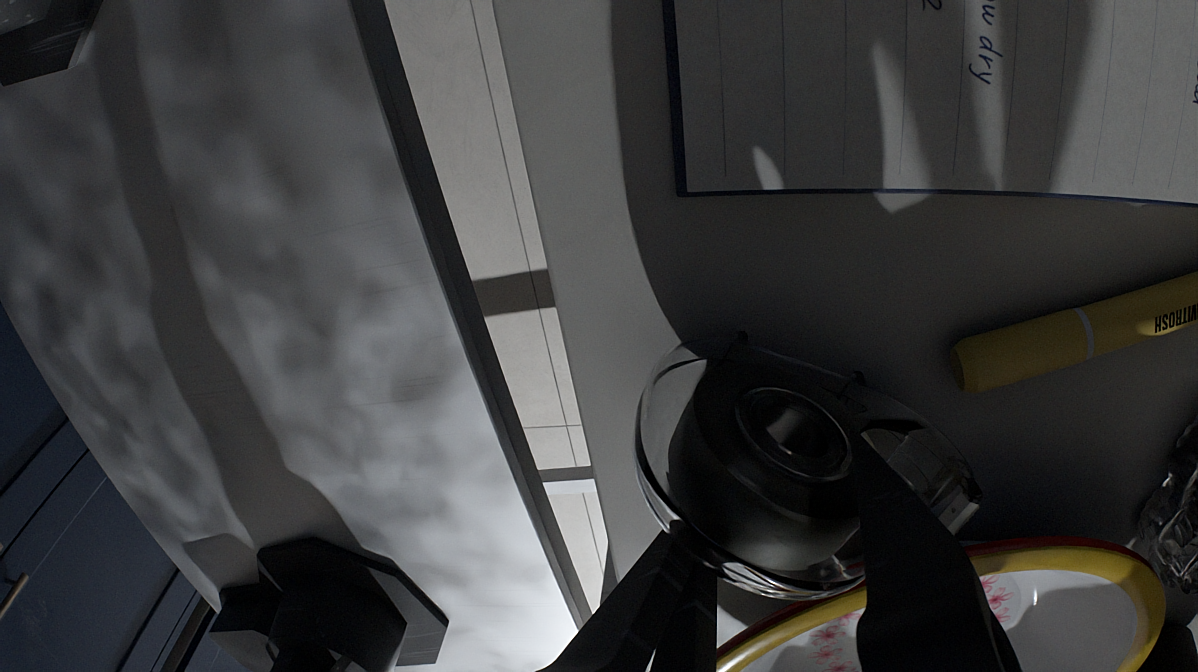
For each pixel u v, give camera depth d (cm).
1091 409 18.8
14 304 44.6
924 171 14.7
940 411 19.6
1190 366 17.2
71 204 38.0
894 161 14.7
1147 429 18.9
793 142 14.8
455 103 90.5
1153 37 11.4
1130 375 17.8
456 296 40.5
